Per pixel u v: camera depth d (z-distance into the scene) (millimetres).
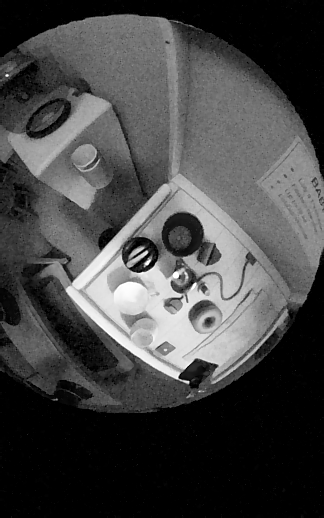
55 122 467
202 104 259
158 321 463
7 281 687
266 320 362
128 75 333
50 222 1520
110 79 394
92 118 471
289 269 357
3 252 1570
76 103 498
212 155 372
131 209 1352
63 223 1492
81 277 505
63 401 251
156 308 474
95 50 285
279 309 360
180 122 328
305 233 213
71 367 540
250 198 365
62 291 1097
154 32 150
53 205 1550
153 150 634
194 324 409
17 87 1007
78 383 507
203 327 398
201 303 451
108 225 1414
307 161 122
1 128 859
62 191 605
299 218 221
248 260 445
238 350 361
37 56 419
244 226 495
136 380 1048
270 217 334
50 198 1573
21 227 1578
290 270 352
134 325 426
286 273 389
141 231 532
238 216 486
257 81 112
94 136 531
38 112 531
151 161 743
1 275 701
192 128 347
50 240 1484
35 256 1482
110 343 1003
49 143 476
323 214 108
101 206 931
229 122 244
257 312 390
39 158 470
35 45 306
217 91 202
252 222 433
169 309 457
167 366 394
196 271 477
